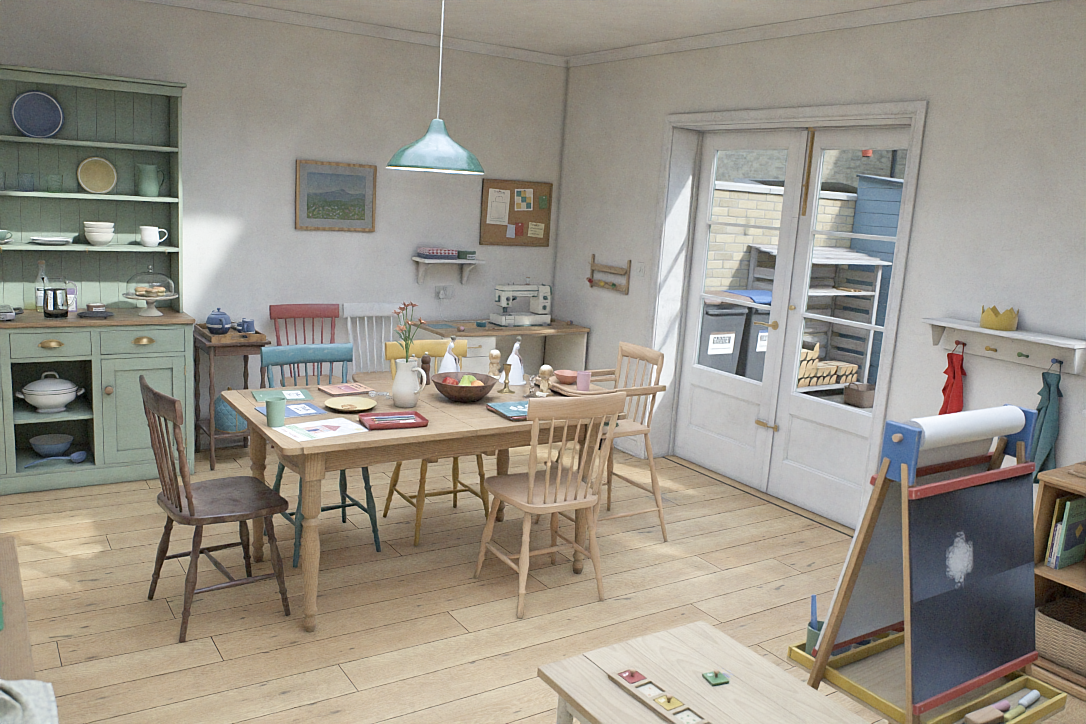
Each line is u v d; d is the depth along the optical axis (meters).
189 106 4.953
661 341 5.638
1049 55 3.484
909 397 4.102
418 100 5.693
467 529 4.364
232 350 4.906
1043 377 3.495
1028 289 3.609
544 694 2.957
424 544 4.145
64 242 4.523
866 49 4.198
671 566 4.076
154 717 2.678
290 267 5.448
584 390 4.029
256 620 3.321
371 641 3.227
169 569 3.696
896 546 2.257
